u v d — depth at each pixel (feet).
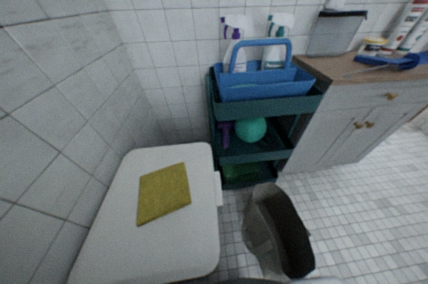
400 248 2.531
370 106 2.114
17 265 0.772
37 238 0.867
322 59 2.194
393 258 2.439
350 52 2.434
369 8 2.080
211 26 1.991
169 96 2.653
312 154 2.896
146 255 1.040
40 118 0.942
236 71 1.932
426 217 2.874
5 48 0.808
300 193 3.258
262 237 1.985
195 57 2.243
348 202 3.101
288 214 2.330
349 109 2.101
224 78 1.853
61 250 0.990
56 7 1.118
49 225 0.934
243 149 2.628
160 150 1.752
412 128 4.739
